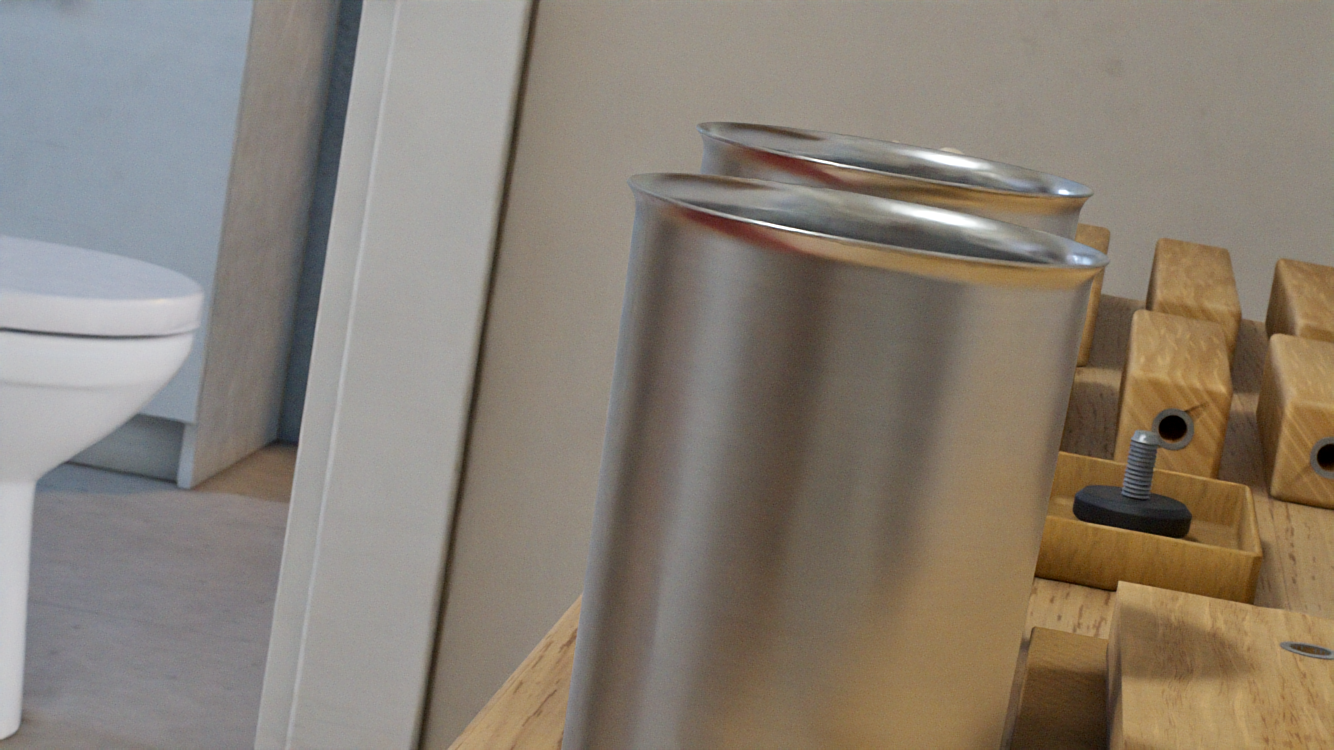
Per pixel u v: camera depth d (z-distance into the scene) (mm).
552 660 709
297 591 1785
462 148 1734
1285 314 1369
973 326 517
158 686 3597
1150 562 873
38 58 4526
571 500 1762
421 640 1768
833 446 516
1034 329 524
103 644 3729
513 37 1724
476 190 1736
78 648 3696
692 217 522
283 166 4791
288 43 4696
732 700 524
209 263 4529
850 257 511
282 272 4896
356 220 1757
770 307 516
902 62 1713
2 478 3246
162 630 3830
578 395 1755
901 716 526
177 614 3914
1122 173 1705
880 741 526
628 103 1734
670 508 527
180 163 4518
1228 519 978
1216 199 1701
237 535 4368
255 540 4356
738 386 519
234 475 4737
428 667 1772
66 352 3160
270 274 4828
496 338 1757
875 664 523
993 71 1708
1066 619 833
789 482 518
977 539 526
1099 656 779
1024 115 1708
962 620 528
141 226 4535
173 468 4627
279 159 4761
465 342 1746
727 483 521
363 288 1750
